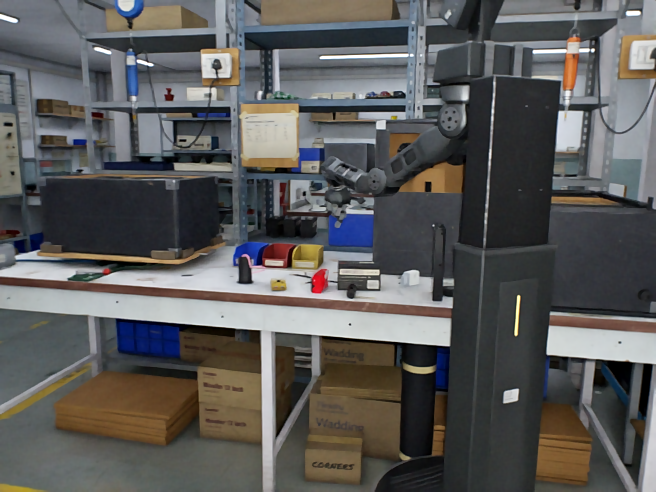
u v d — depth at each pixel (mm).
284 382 2479
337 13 2452
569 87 1797
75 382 2972
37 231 6345
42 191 2159
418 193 2040
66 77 6701
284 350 2557
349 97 2753
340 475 2086
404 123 2010
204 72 2023
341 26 2441
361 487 2070
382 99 2457
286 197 7084
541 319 1359
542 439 2096
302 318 1802
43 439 2387
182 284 1935
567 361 2883
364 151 2577
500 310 1295
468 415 1334
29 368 3154
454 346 1369
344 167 1857
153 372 3116
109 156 7543
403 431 2064
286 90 6842
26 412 2629
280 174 2623
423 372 1987
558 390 2660
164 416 2335
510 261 1284
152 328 3019
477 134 1259
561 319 1608
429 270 2081
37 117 6258
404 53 5637
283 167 2708
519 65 1328
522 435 1398
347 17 2446
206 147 6826
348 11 2441
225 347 2588
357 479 2080
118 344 3075
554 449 2090
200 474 2142
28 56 6080
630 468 2213
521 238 1306
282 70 6809
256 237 2869
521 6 3584
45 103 6198
